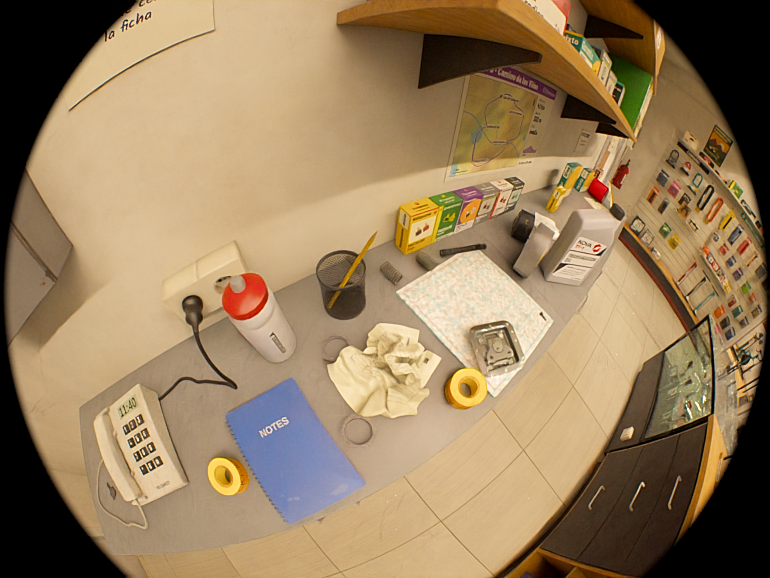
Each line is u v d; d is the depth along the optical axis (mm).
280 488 265
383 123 339
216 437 302
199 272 301
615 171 2014
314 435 324
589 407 1149
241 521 220
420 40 229
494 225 654
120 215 172
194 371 363
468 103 375
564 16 88
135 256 225
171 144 173
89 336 201
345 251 422
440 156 463
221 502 232
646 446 549
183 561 381
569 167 696
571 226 431
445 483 958
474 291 507
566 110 508
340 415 357
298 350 415
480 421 1155
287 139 278
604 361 1347
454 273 532
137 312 277
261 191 315
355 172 390
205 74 137
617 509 395
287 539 701
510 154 578
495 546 694
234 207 304
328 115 282
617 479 569
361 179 409
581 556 313
